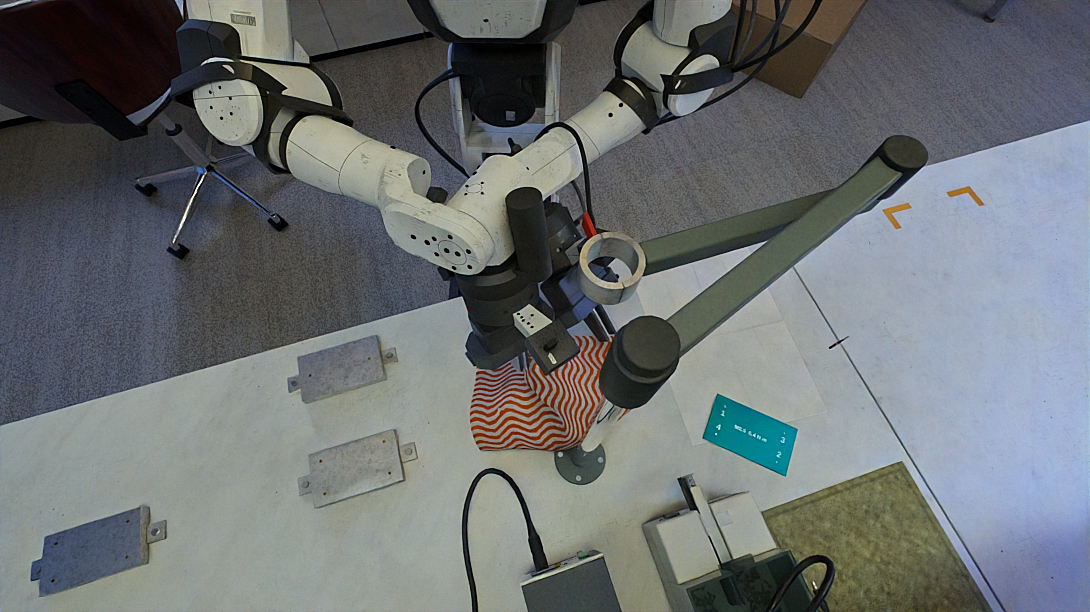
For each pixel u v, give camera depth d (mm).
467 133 839
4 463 681
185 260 1768
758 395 716
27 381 1581
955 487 663
